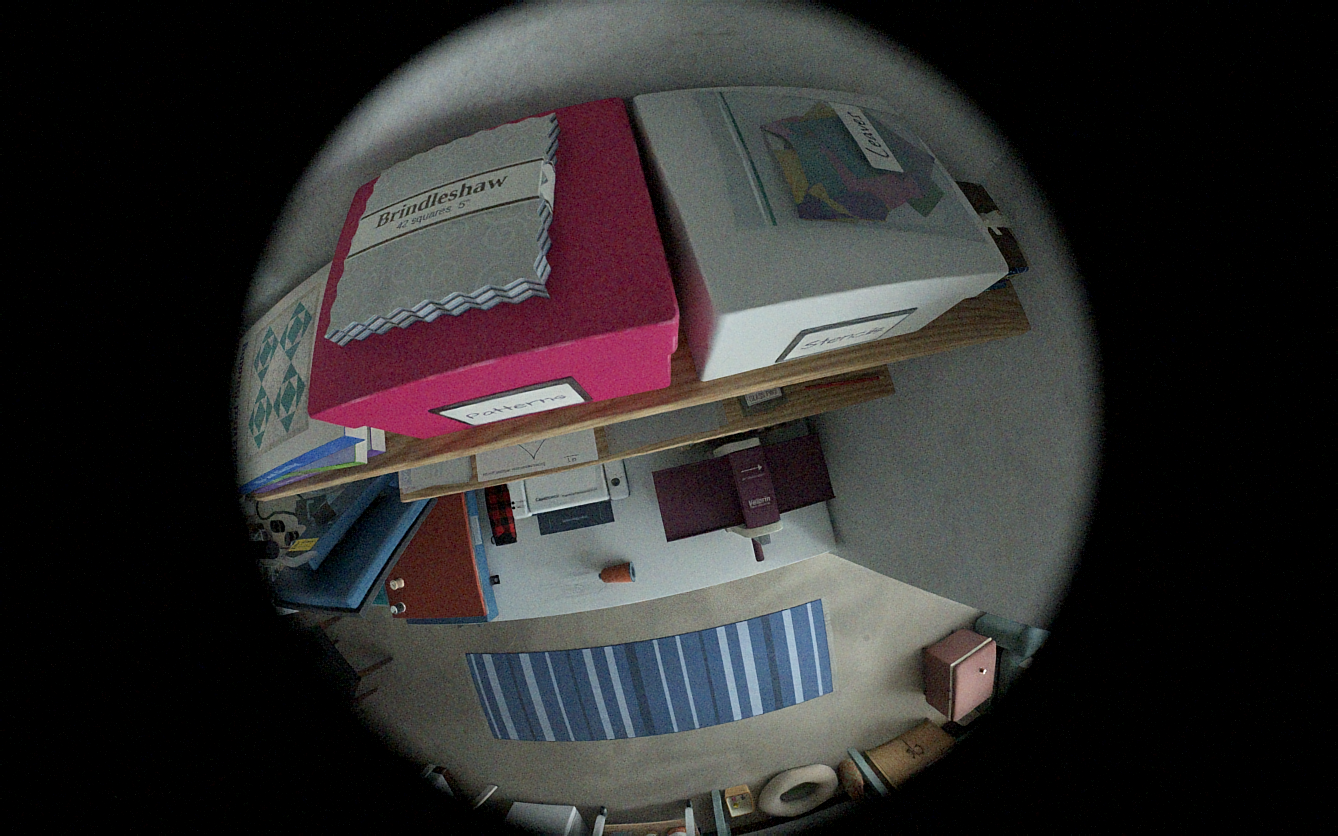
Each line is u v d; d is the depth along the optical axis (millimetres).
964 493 463
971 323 260
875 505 756
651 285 142
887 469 688
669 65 171
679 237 167
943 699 1291
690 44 155
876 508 753
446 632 1654
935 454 528
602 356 157
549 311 140
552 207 146
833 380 560
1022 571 329
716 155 160
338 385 134
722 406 550
